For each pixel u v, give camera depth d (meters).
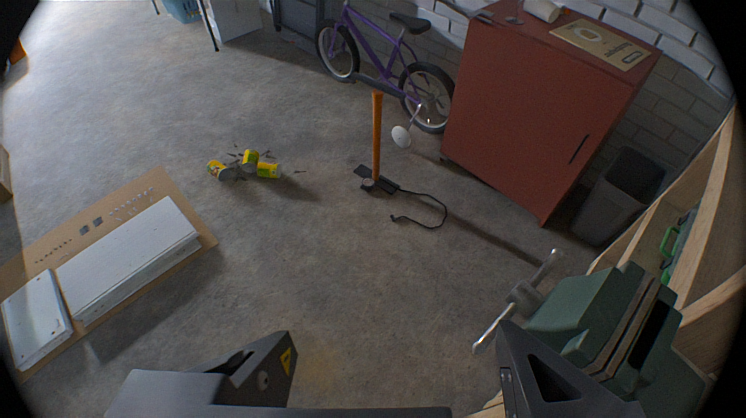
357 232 1.506
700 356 0.345
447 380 1.139
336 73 2.179
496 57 1.169
